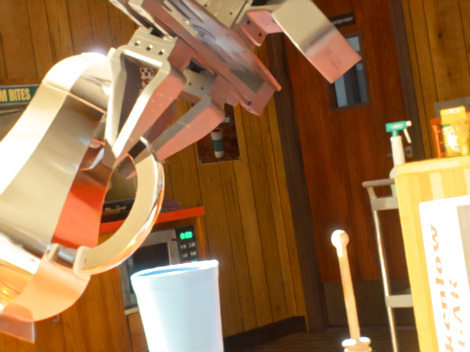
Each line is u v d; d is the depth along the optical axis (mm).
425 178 3198
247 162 6709
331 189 6669
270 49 6769
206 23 720
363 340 837
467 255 538
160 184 707
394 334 3937
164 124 760
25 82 5550
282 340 6609
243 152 6693
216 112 743
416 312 3265
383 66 6328
